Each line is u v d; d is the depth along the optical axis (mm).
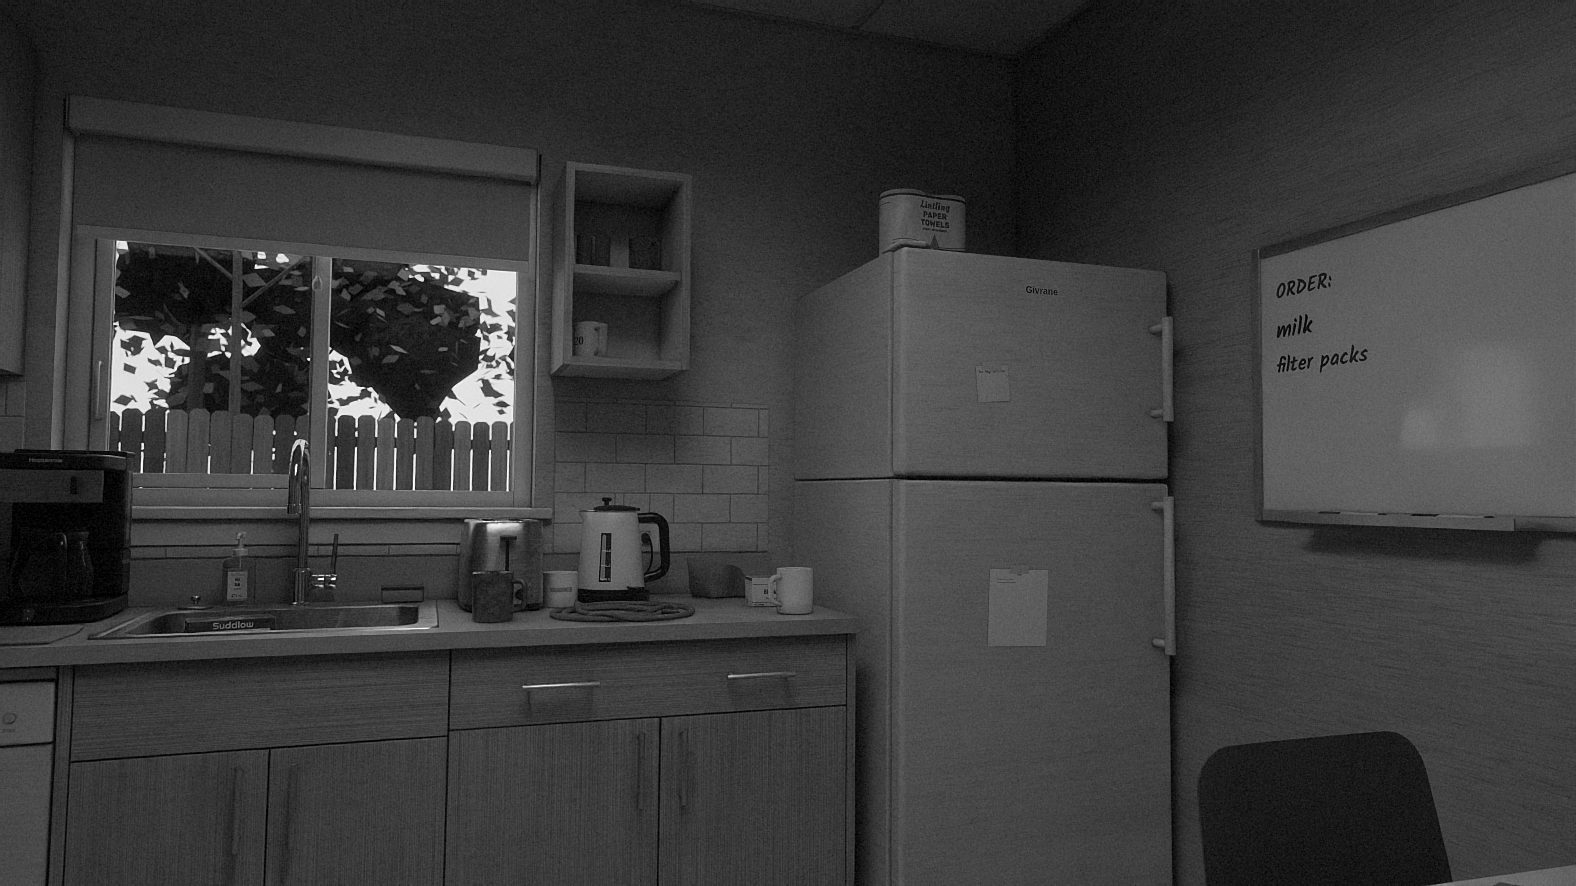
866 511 2266
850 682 2143
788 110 2797
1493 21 1674
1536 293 1585
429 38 2501
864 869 2230
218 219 2366
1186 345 2323
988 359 2180
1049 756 2187
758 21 2779
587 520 2395
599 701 1974
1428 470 1746
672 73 2695
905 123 2911
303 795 1802
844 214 2838
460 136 2514
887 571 2157
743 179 2747
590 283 2470
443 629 1907
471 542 2180
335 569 2289
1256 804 1442
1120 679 2253
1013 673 2167
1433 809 1544
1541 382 1575
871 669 2220
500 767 1911
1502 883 1169
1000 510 2174
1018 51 2984
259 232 2392
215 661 1768
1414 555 1779
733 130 2743
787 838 2085
